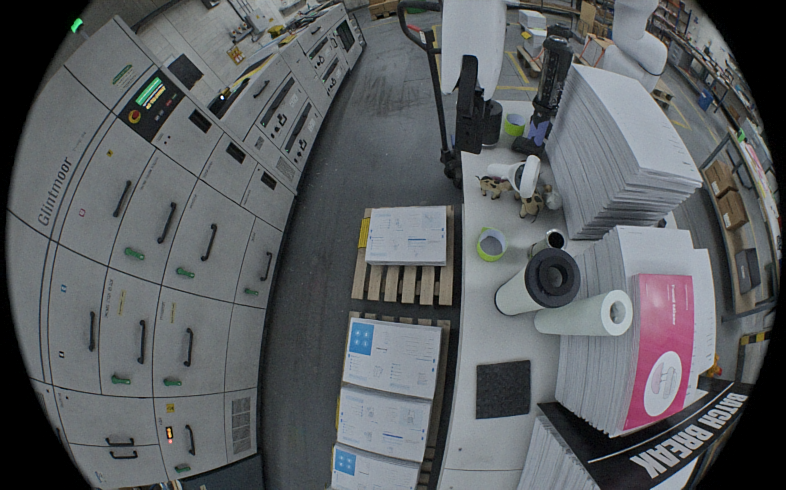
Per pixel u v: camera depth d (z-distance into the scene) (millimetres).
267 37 2922
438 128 1812
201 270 988
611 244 232
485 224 510
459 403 386
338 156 2011
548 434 249
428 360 913
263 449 1180
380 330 1019
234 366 1127
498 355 402
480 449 330
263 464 1120
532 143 494
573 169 392
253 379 1260
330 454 1091
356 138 2040
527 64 1840
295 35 1543
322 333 1436
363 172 1843
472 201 540
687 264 149
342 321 1431
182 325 827
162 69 522
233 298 1204
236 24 2128
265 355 1487
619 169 230
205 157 965
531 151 511
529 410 336
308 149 1967
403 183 1690
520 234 478
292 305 1577
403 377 912
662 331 137
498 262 471
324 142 2162
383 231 1289
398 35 2969
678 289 140
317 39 1784
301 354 1418
